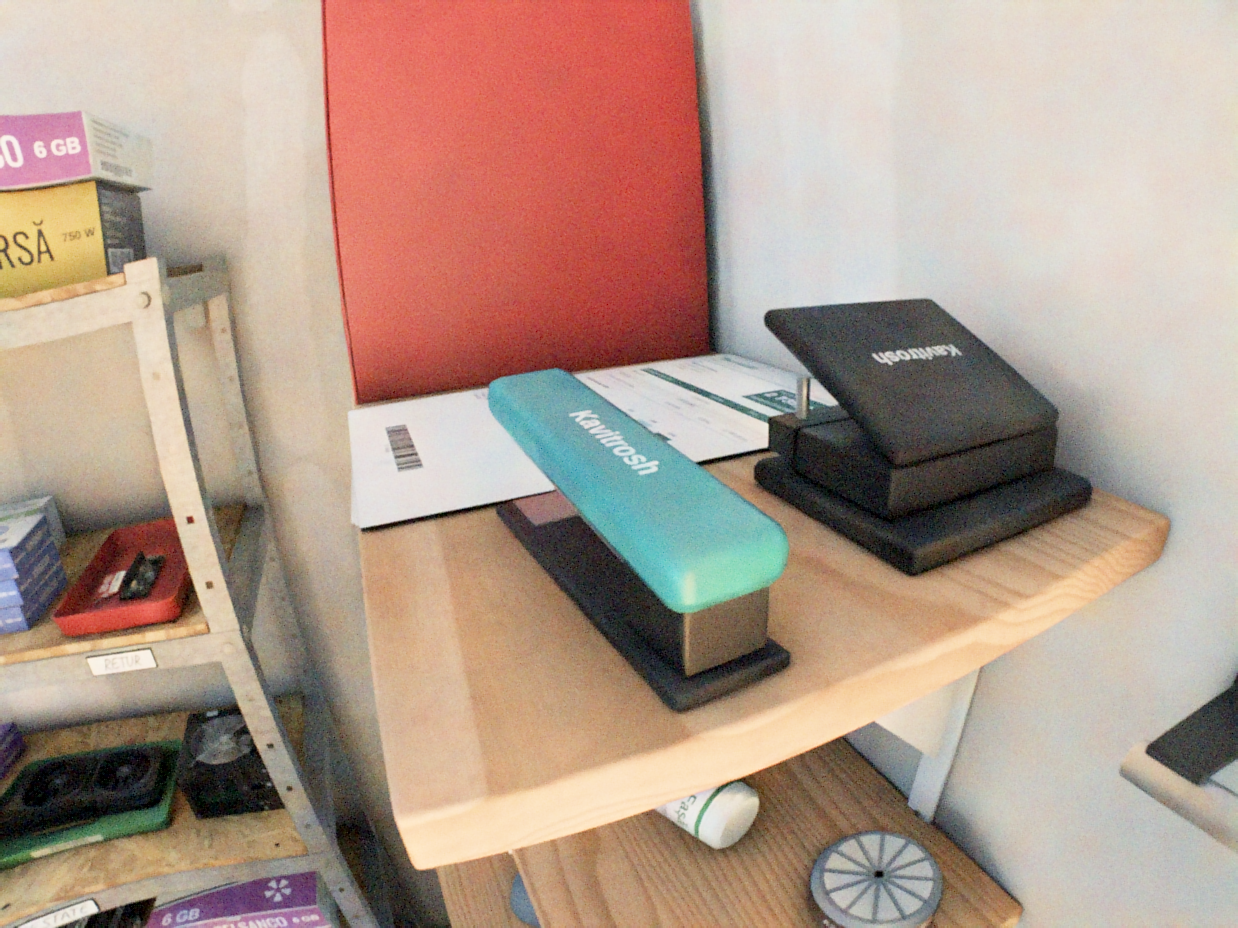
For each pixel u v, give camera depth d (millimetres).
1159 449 222
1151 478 228
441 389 501
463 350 497
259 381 966
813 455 253
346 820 1246
